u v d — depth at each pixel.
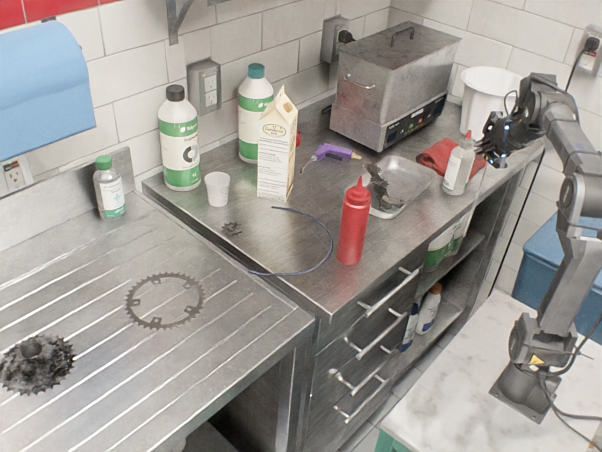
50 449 0.864
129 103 1.282
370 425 1.934
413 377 2.097
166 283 1.152
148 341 1.035
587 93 1.544
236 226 1.279
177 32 1.284
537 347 0.913
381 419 1.956
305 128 1.659
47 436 0.880
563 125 0.925
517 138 1.119
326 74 1.775
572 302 0.853
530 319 0.924
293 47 1.602
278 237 1.264
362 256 1.228
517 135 1.112
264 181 1.348
